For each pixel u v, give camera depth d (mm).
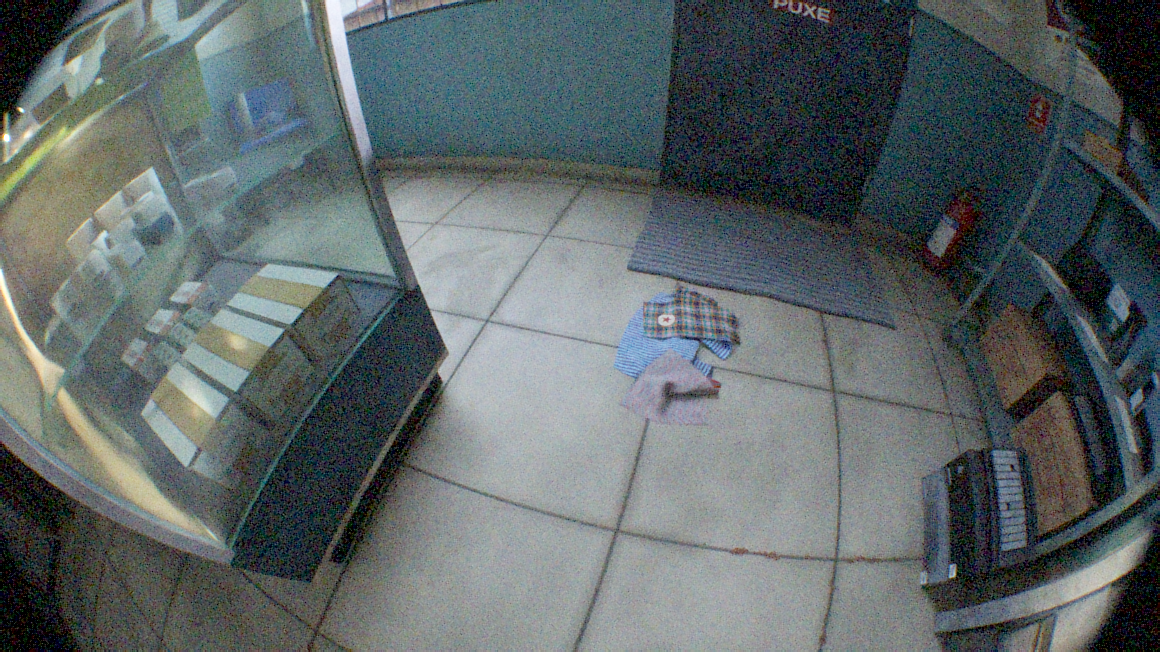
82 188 255
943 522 469
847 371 848
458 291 1069
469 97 1406
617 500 661
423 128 1584
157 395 343
